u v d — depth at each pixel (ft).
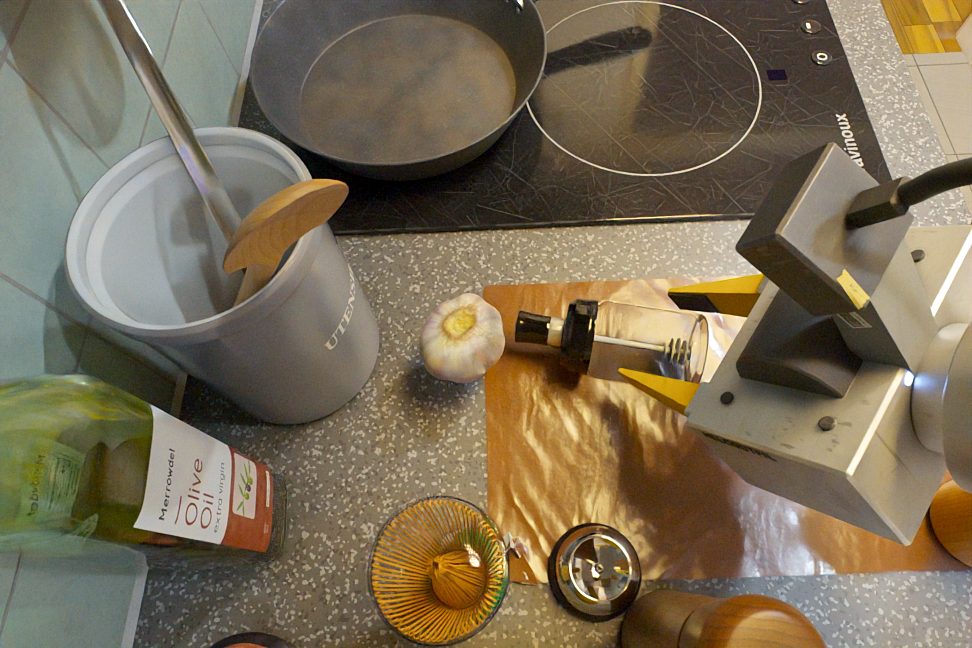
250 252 0.741
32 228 0.992
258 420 1.371
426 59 1.782
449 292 1.492
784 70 1.734
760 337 0.844
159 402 1.327
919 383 0.746
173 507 0.841
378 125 1.681
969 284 0.796
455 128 1.667
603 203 1.564
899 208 0.589
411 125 1.677
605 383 1.376
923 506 0.806
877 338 0.718
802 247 0.627
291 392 1.188
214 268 1.307
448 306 1.238
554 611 1.184
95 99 1.158
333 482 1.306
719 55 1.770
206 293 1.319
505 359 1.409
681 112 1.684
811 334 0.794
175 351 0.964
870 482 0.735
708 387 0.948
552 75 1.760
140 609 1.212
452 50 1.794
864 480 0.728
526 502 1.271
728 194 1.562
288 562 1.240
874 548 1.210
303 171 0.994
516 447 1.321
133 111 1.275
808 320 0.805
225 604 1.211
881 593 1.177
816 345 0.786
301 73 1.754
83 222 0.977
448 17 1.850
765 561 1.207
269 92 1.610
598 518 1.253
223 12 1.710
